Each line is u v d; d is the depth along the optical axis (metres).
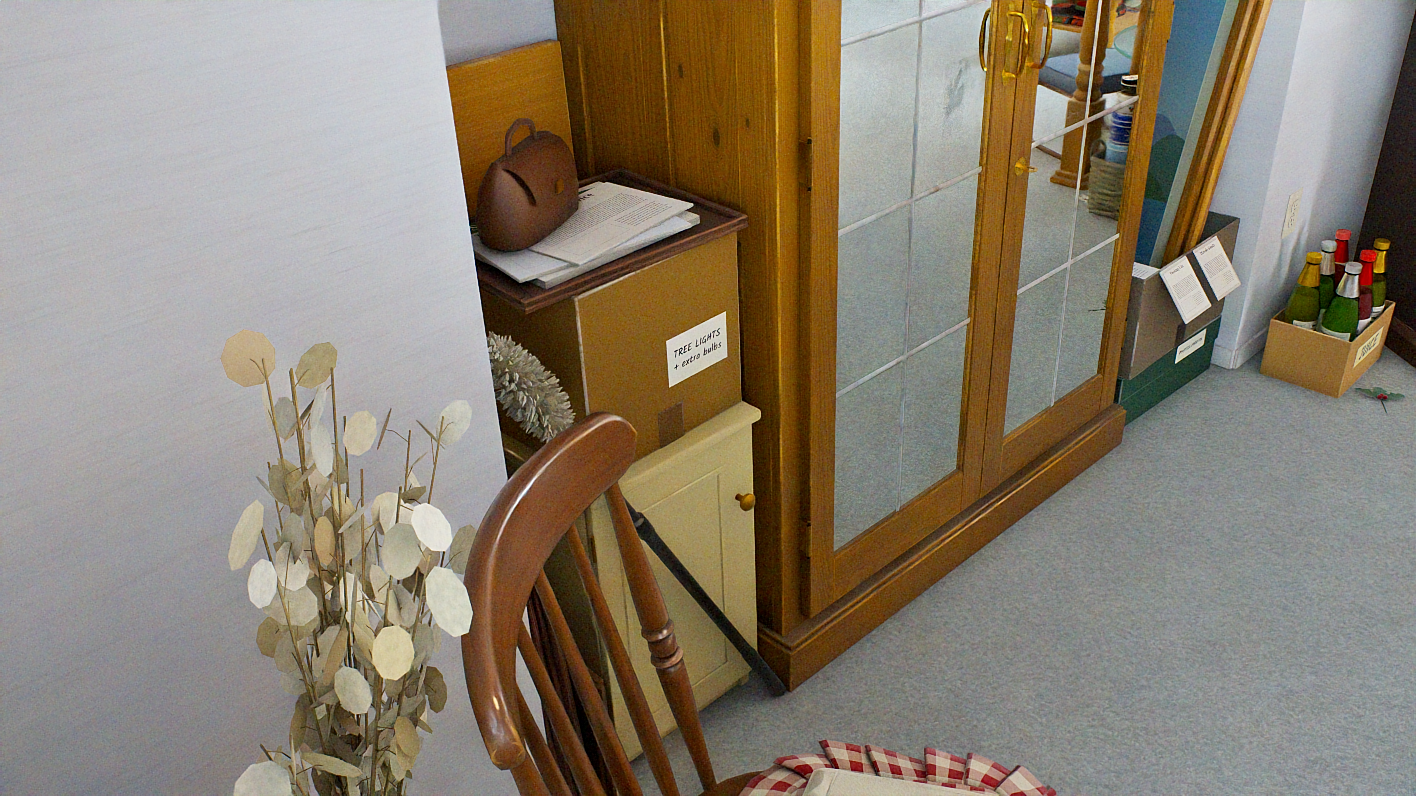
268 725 1.358
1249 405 2.904
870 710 2.110
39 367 1.053
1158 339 2.766
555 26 1.953
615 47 1.866
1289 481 2.635
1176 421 2.857
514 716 0.906
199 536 1.217
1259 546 2.450
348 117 1.171
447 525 0.775
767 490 1.998
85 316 1.065
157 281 1.098
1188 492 2.616
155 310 1.106
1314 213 3.083
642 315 1.664
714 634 2.014
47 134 0.994
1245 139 2.808
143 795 1.277
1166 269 2.657
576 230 1.678
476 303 1.354
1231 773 1.961
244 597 1.278
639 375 1.701
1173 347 2.845
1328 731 2.029
